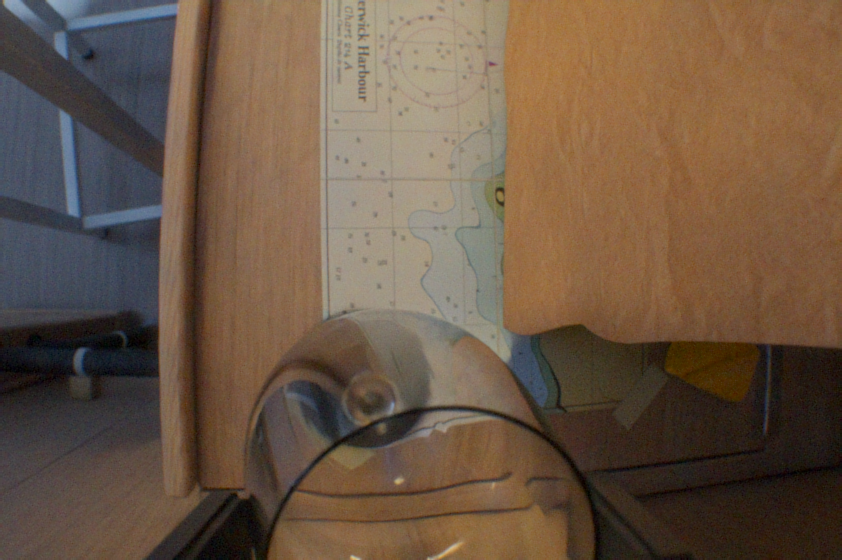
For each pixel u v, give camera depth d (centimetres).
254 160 29.6
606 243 18.5
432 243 31.1
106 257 105.6
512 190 29.3
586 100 20.3
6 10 28.5
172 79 27.1
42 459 37.5
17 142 102.6
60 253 103.9
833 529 26.5
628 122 17.2
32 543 24.6
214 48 29.3
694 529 27.8
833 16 9.7
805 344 10.2
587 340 32.6
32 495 30.6
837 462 36.1
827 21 9.9
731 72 12.6
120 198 106.3
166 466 26.7
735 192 12.0
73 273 104.4
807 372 35.6
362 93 30.6
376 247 30.6
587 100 20.2
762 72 11.6
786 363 35.3
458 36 31.6
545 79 24.9
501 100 32.0
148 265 107.1
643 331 15.9
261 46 29.7
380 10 30.9
